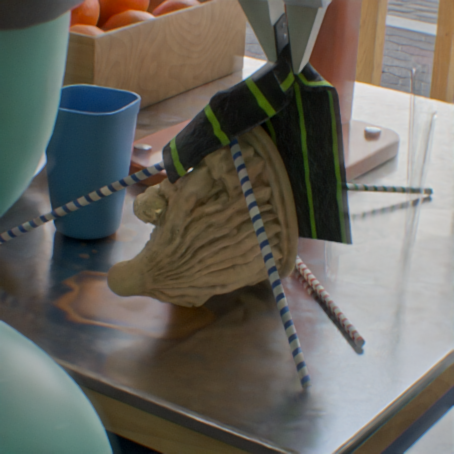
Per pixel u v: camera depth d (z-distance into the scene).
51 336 0.809
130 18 1.279
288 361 0.797
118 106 0.959
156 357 0.792
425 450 0.708
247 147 0.834
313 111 0.818
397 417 0.784
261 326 0.839
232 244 0.841
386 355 0.810
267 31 0.779
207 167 0.828
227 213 0.829
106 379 0.764
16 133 0.246
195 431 0.737
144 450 1.429
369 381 0.778
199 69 1.324
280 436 0.715
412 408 0.802
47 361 0.282
